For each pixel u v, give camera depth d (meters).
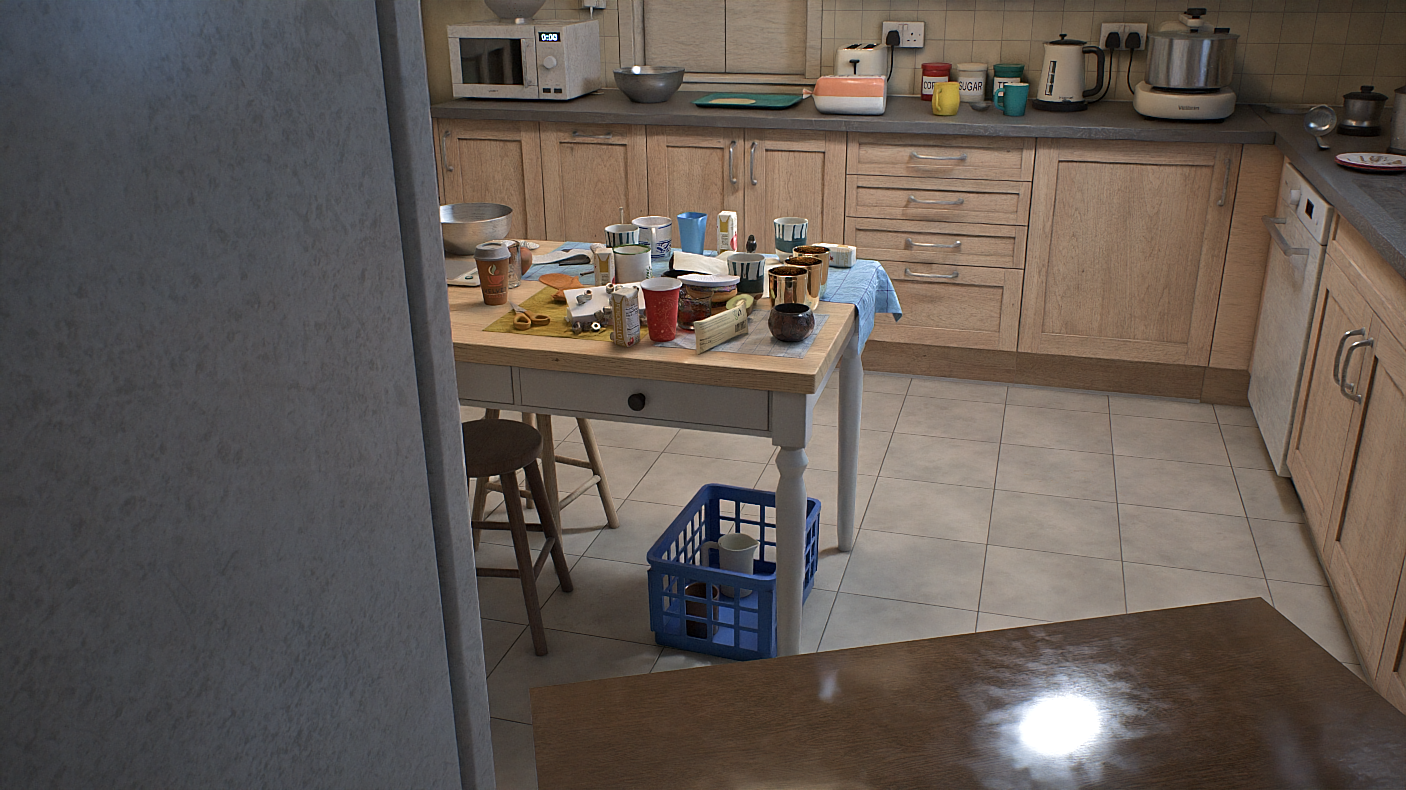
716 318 2.160
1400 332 2.221
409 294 0.869
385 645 0.866
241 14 0.650
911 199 3.796
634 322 2.176
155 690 0.633
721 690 1.694
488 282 2.421
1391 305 2.319
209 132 0.633
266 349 0.698
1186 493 3.241
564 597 2.774
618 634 2.624
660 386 2.178
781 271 2.325
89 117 0.553
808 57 4.313
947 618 2.667
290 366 0.722
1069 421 3.727
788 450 2.140
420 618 0.914
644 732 1.607
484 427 2.606
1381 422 2.312
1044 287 3.802
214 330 0.652
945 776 1.515
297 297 0.723
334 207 0.752
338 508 0.788
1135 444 3.554
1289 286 3.167
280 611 0.736
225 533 0.677
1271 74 3.904
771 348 2.166
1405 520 2.091
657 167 4.033
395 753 0.895
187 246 0.625
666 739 1.592
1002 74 4.030
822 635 2.609
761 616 2.458
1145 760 1.539
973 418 3.760
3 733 0.538
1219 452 3.491
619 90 4.538
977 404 3.871
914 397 3.936
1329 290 2.785
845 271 2.653
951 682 1.704
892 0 4.162
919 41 4.152
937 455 3.498
